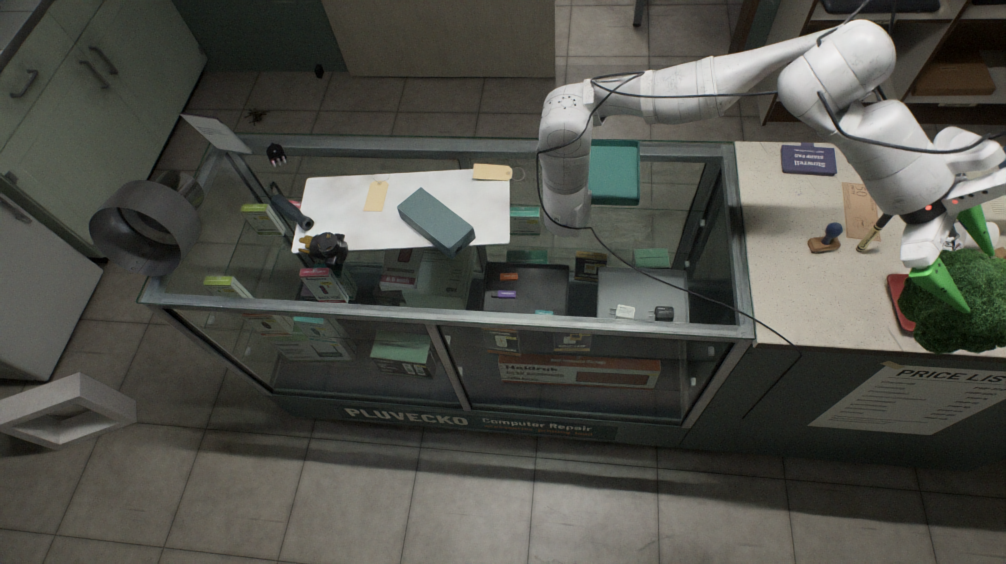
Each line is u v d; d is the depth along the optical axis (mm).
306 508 1918
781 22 2356
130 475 2023
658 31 2908
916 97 2374
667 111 922
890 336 1077
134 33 2471
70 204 2205
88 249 2347
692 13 2952
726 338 1120
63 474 2045
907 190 611
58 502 1998
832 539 1744
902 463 1722
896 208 631
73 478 2035
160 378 2197
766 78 2513
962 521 1738
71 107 2187
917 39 2256
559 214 1181
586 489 1873
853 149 610
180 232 1194
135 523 1941
